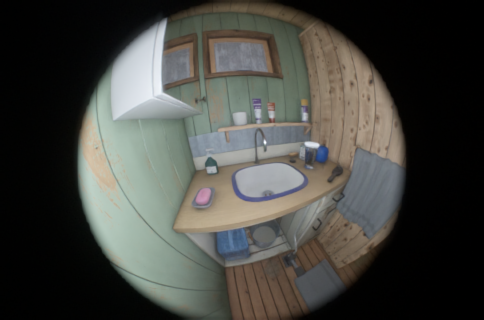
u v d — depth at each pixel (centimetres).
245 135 67.3
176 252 22.3
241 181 63.4
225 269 61.1
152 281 7.4
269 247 75.7
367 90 17.8
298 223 61.2
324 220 54.0
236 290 41.9
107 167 8.7
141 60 6.7
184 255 25.7
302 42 37.6
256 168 65.5
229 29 31.5
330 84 39.8
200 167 68.7
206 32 30.1
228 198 40.4
